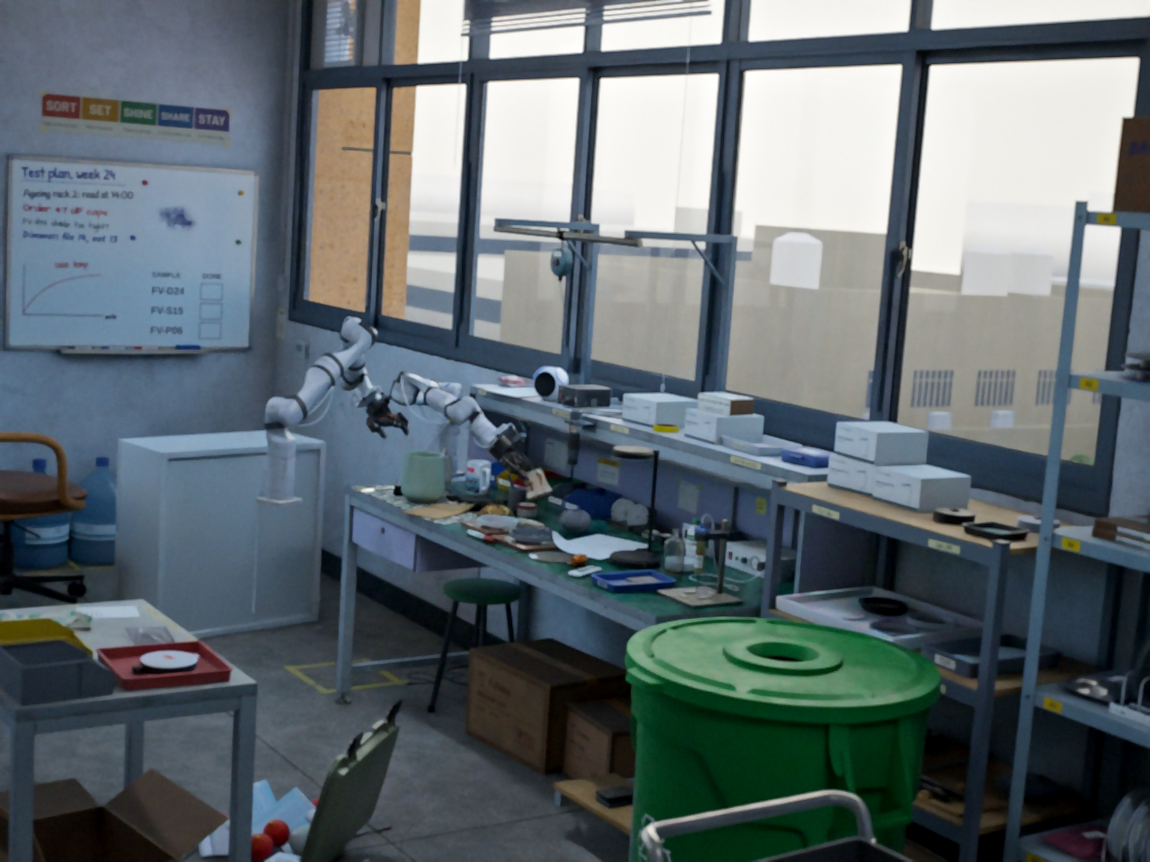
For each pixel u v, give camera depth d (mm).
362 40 7402
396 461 7133
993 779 4120
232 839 3699
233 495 6570
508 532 5128
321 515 6860
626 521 5366
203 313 7978
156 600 6387
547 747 5245
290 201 8020
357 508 5711
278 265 8159
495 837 4724
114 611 4157
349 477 7530
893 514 4014
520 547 4910
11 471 6894
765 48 5021
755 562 4777
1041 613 3615
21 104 7373
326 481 7740
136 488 6458
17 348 7513
